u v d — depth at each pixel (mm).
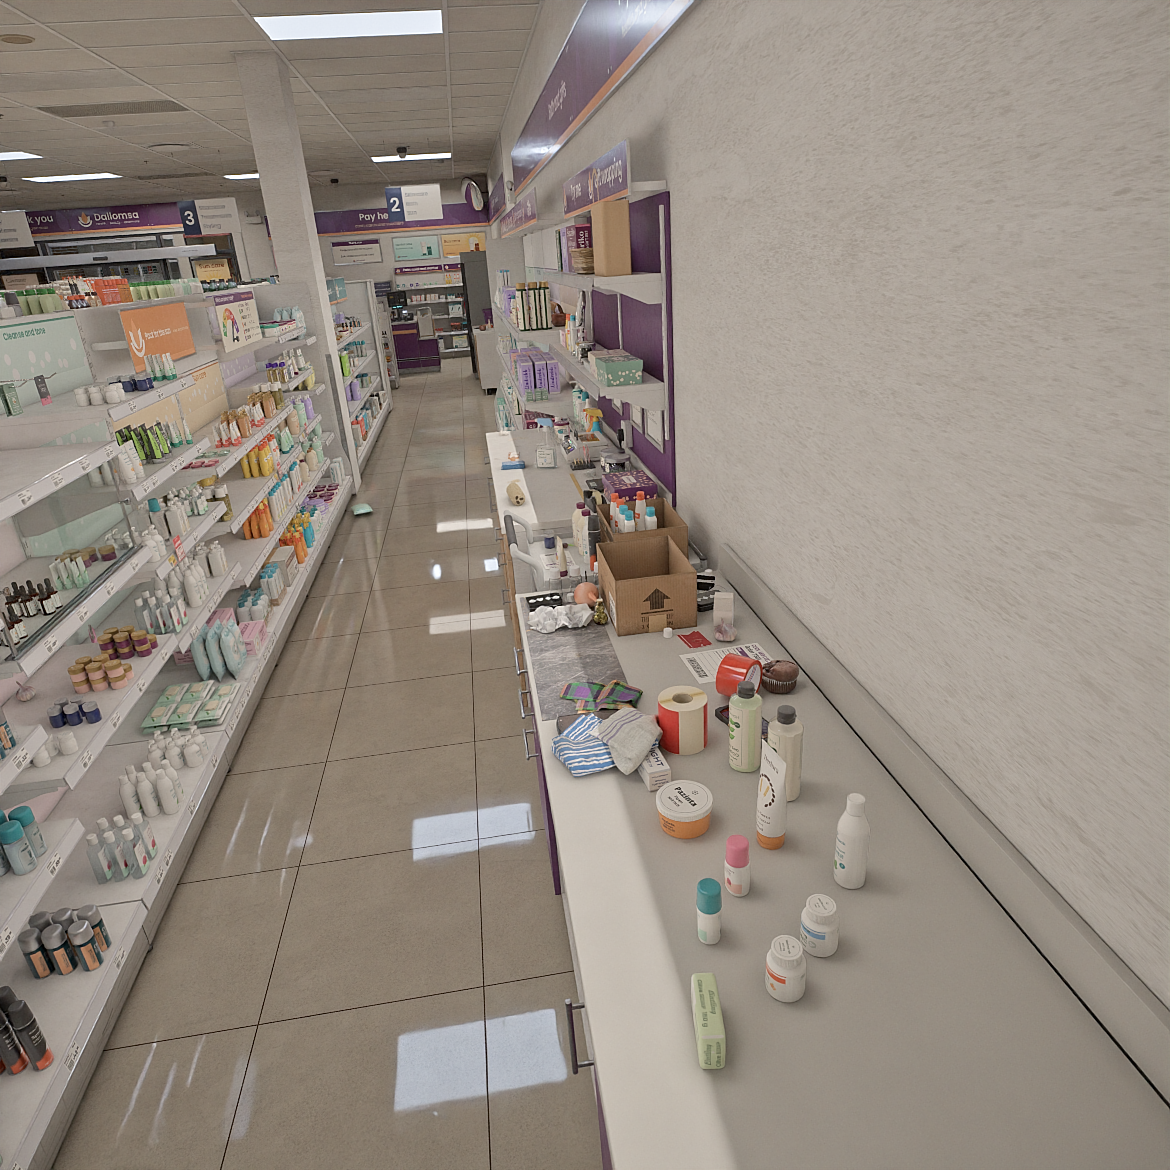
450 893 2474
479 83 7132
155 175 11637
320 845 2720
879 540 1483
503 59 6326
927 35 1157
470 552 5344
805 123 1581
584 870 1314
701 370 2498
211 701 3195
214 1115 1863
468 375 13512
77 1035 1878
